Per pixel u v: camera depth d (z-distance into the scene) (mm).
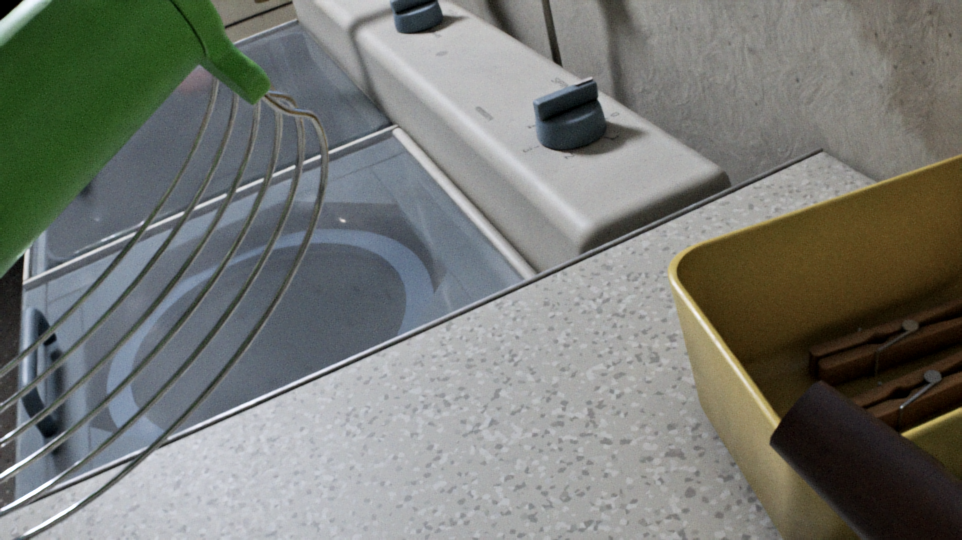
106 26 133
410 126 670
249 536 300
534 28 699
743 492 268
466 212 572
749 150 481
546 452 302
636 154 465
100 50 133
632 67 572
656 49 532
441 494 297
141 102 143
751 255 281
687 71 508
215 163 211
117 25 134
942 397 264
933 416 268
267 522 304
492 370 342
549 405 320
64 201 143
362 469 315
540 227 470
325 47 898
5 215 132
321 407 347
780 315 295
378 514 296
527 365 339
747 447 248
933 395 262
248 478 324
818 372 287
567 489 287
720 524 261
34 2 134
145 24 136
